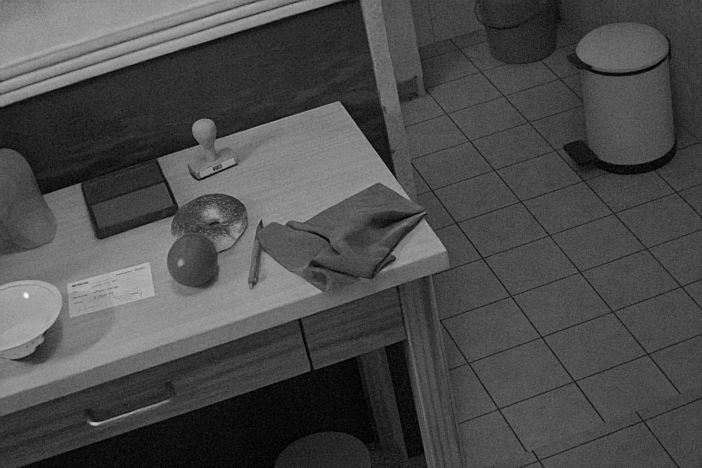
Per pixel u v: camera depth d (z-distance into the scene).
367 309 1.758
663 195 3.104
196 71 1.990
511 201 3.188
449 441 1.898
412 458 2.455
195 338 1.668
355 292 1.703
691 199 3.074
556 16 3.880
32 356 1.681
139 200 1.900
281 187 1.891
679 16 3.129
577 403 2.615
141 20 1.924
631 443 2.503
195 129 1.913
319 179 1.890
